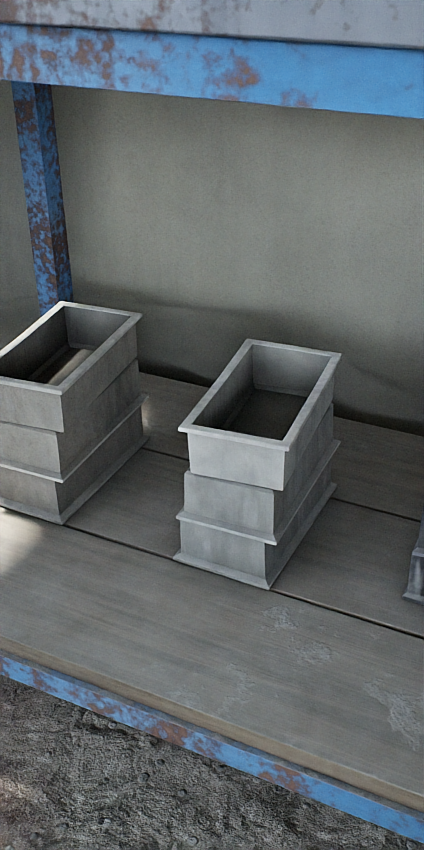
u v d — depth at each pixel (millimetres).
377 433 1358
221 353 1534
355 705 933
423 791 847
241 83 600
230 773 1110
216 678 968
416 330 1358
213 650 1002
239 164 1364
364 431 1363
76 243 1565
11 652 1034
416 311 1344
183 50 608
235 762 932
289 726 913
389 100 563
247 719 922
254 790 1089
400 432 1359
